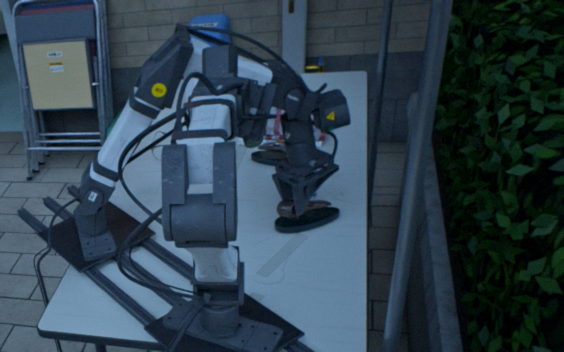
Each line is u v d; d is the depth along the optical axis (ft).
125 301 4.109
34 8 10.134
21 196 10.524
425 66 2.561
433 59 2.527
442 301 4.930
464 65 5.384
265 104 3.710
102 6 9.754
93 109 11.029
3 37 17.659
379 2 8.598
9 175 11.186
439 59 2.525
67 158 11.278
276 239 4.428
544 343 3.142
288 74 3.972
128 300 4.127
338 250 4.214
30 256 9.123
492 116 4.597
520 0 5.212
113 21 9.968
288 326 3.641
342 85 6.081
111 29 10.057
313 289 3.969
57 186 10.560
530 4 5.107
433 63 2.535
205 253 2.942
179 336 3.487
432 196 5.983
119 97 10.726
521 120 3.891
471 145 4.803
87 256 4.482
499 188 4.127
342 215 4.500
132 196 3.589
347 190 4.725
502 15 5.167
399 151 9.454
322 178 4.259
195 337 3.711
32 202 10.305
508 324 3.675
